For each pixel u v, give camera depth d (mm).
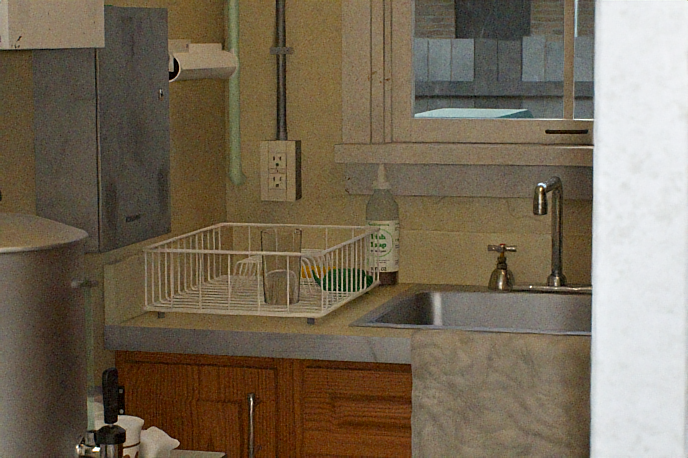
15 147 2484
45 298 1885
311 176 3307
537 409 2610
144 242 2962
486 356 2623
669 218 838
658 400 849
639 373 850
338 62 3268
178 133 3104
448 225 3244
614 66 837
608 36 836
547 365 2599
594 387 858
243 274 3066
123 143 2594
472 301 3116
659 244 841
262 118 3321
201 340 2755
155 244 2891
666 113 833
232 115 3294
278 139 3289
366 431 2727
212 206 3285
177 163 3103
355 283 2981
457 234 3220
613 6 834
